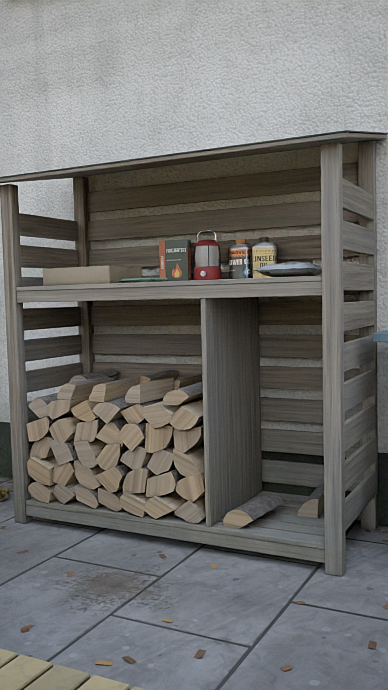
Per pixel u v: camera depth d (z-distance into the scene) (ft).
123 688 4.147
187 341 10.055
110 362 10.712
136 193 10.259
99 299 8.665
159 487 8.526
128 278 9.413
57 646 6.112
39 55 11.033
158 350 10.292
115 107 10.457
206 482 8.178
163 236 10.246
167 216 10.048
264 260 9.051
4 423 11.979
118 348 10.619
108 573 7.718
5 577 7.670
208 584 7.361
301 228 9.265
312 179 9.018
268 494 8.716
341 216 7.253
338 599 6.927
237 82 9.524
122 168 8.937
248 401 9.195
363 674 5.548
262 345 9.520
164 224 10.081
